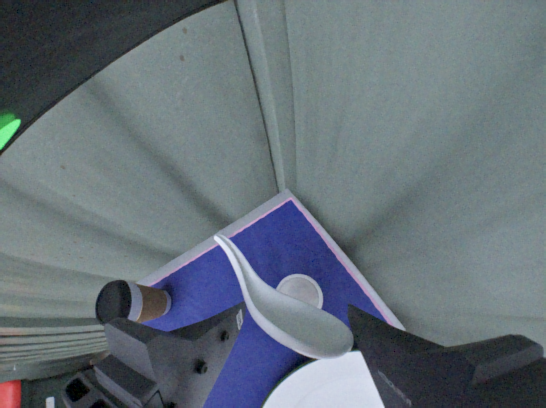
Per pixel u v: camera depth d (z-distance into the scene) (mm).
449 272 93
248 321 192
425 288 127
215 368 60
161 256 370
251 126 227
